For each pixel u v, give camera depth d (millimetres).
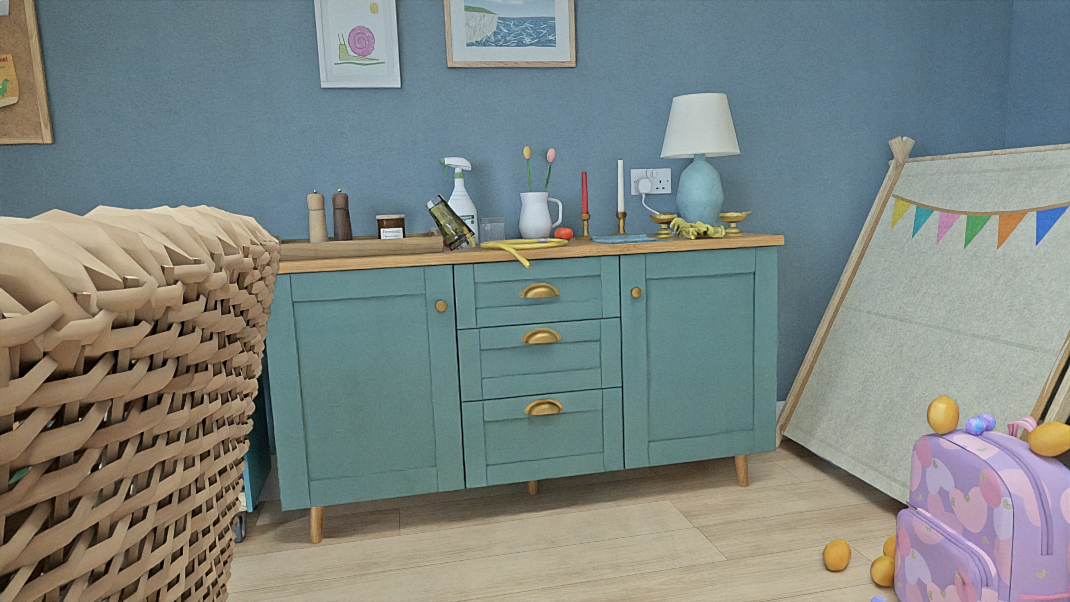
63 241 175
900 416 2076
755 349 2132
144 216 235
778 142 2528
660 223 2247
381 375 1917
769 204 2553
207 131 2135
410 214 2293
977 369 1894
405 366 1927
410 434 1955
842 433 2264
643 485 2301
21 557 161
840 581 1694
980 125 2691
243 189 2178
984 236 2044
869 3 2529
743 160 2509
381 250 1905
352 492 1934
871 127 2597
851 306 2460
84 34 2034
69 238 179
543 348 2002
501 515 2123
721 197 2252
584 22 2327
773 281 2114
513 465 2021
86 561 191
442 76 2256
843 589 1660
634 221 2455
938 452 1471
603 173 2409
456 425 1970
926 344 2089
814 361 2525
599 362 2043
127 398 203
